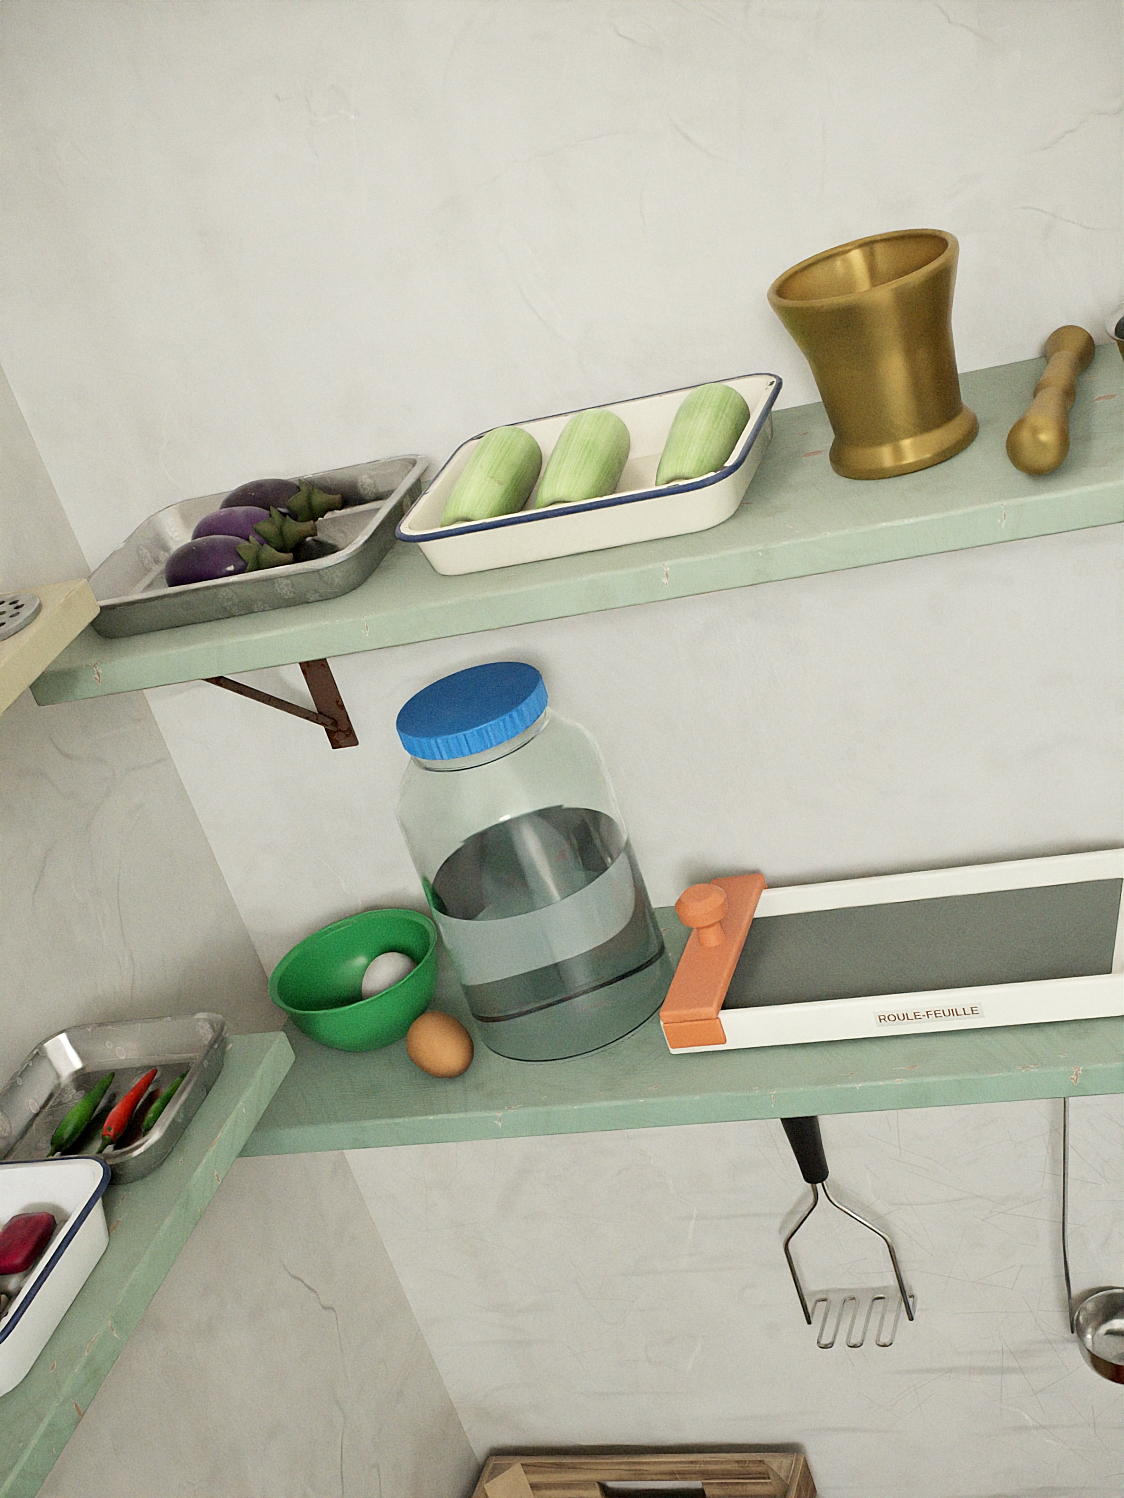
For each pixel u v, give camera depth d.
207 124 1.443
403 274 1.462
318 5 1.381
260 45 1.405
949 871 1.531
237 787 1.731
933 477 1.260
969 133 1.316
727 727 1.581
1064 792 1.535
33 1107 1.467
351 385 1.517
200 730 1.711
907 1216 1.780
